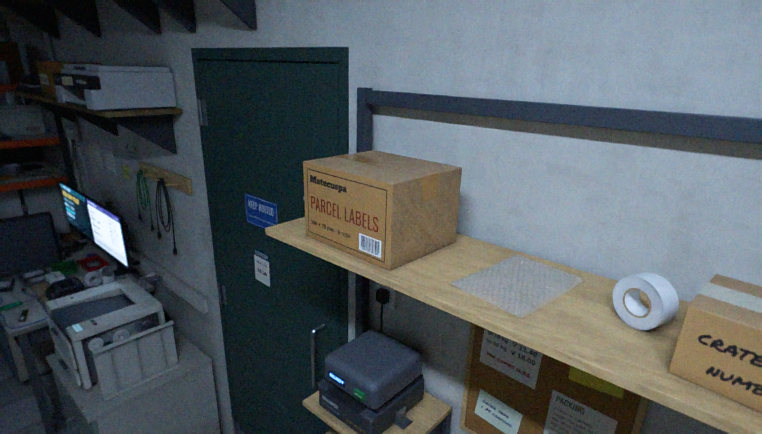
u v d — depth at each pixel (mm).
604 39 794
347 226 895
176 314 2528
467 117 1010
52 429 2391
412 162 967
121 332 2109
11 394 2830
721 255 756
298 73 1350
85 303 2222
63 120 3074
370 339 1249
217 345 2250
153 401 2080
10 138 2866
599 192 861
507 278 827
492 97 959
